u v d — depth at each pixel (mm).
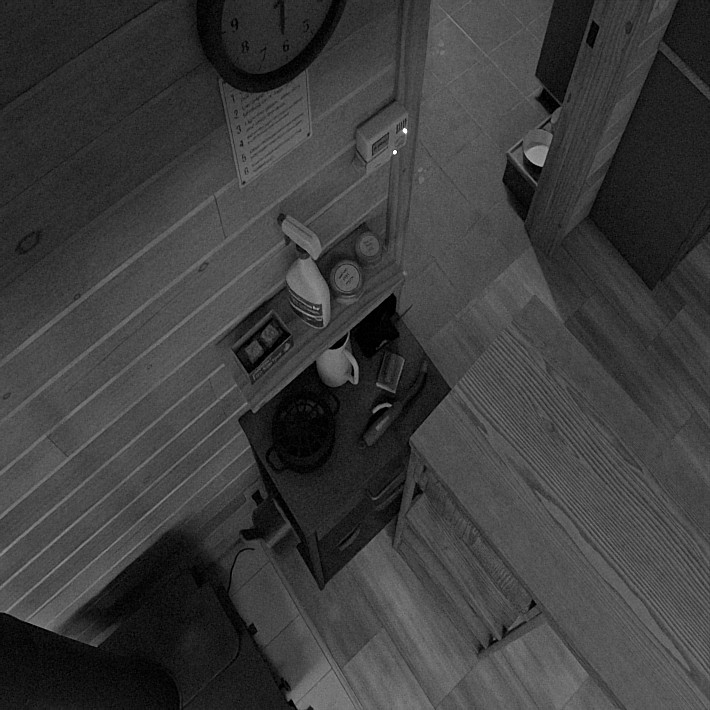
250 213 1285
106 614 2094
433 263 2966
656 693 1420
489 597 1994
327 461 1790
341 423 1828
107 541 1762
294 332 1511
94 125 902
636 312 2879
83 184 955
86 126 894
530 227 2984
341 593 2463
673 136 2405
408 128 1450
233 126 1092
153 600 1771
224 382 1652
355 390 1862
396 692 2338
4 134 811
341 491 1761
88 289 1103
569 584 1510
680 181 2477
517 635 1793
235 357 1450
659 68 2312
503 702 2322
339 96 1240
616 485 1593
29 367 1120
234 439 1914
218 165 1134
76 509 1539
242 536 1832
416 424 1826
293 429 1700
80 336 1164
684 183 2465
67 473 1414
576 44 2899
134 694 1318
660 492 1585
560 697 2325
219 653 1723
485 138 3218
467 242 3005
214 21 884
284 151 1227
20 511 1377
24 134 832
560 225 2795
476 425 1651
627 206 2798
